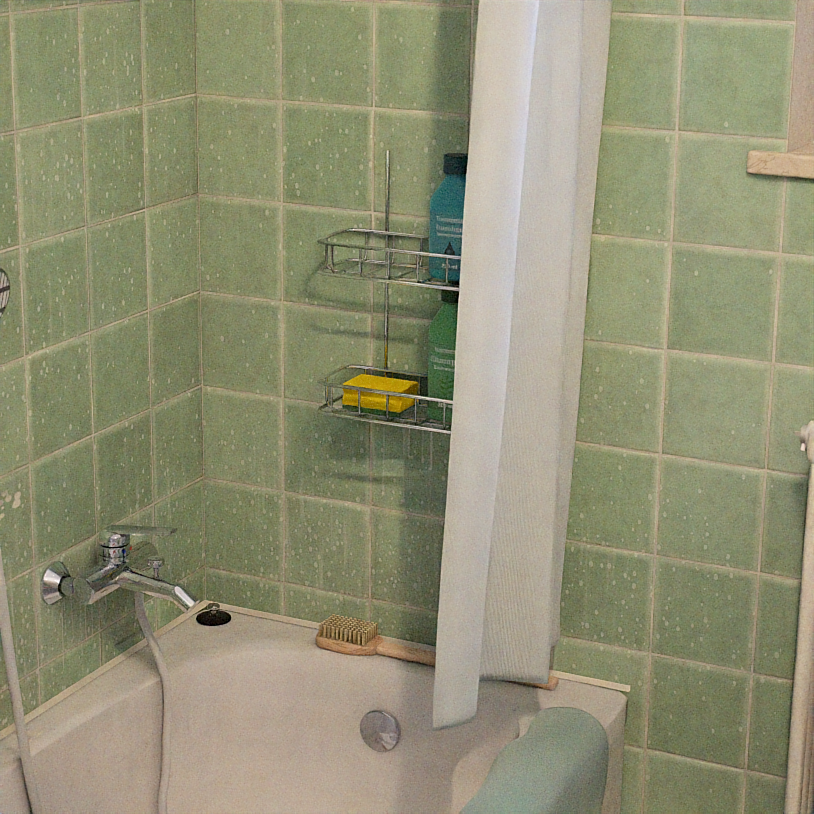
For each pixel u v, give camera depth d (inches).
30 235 101.95
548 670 105.20
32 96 100.53
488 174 92.30
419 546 115.99
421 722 114.44
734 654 108.79
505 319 94.74
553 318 99.68
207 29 113.52
